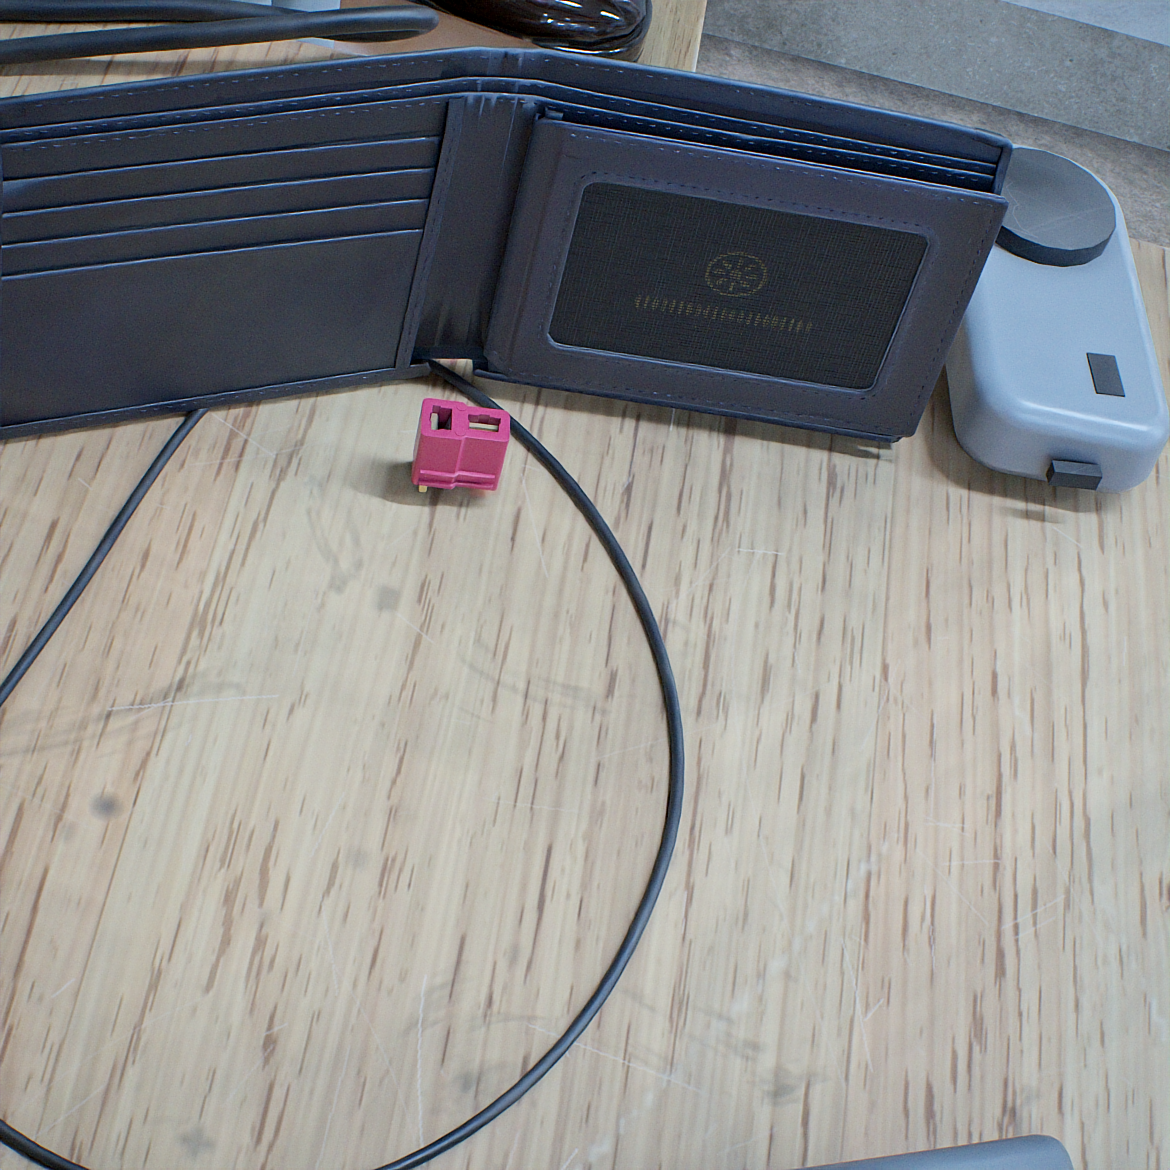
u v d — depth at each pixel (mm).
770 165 412
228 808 391
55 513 423
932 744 426
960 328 469
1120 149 2041
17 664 399
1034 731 432
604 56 1218
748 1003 385
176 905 377
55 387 424
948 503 464
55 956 367
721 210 421
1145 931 408
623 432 460
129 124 385
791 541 450
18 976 364
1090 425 453
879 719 427
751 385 454
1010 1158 359
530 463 451
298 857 387
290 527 431
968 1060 385
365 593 424
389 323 443
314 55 516
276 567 424
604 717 416
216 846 386
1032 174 489
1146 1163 378
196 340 428
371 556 430
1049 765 427
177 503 430
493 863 393
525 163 414
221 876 382
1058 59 1998
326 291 430
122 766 392
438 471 433
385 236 424
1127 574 461
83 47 492
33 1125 348
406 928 383
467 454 431
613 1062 374
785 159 412
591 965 384
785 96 408
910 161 416
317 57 516
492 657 420
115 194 394
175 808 389
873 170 418
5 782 386
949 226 420
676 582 439
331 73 393
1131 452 455
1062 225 480
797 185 415
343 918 382
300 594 422
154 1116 353
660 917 393
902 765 421
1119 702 440
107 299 411
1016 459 459
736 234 425
